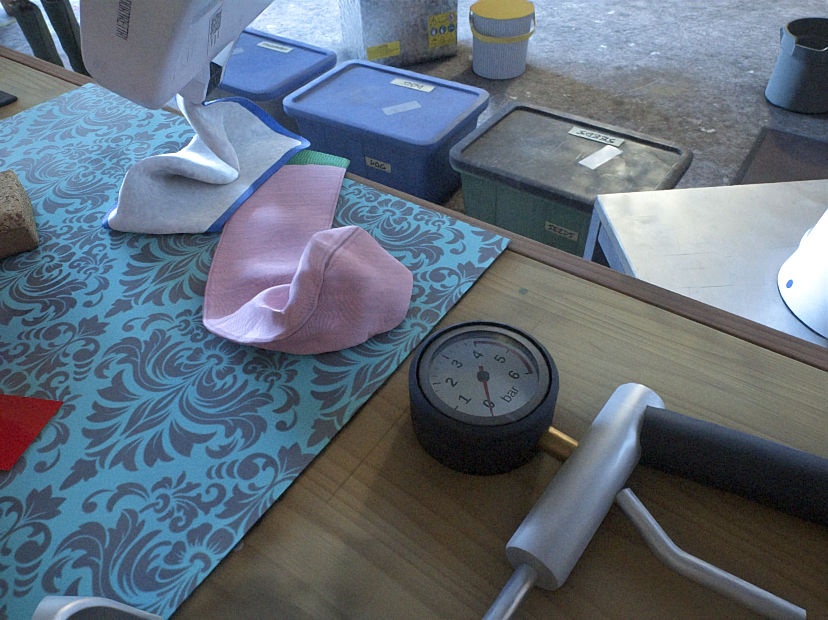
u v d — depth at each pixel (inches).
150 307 14.02
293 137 19.66
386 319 13.02
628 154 64.61
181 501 10.53
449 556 9.80
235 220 16.11
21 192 16.14
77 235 16.08
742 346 12.74
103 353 13.05
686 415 10.59
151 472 10.96
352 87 78.15
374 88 77.74
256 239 15.53
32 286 14.68
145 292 14.40
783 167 80.86
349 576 9.62
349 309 12.71
